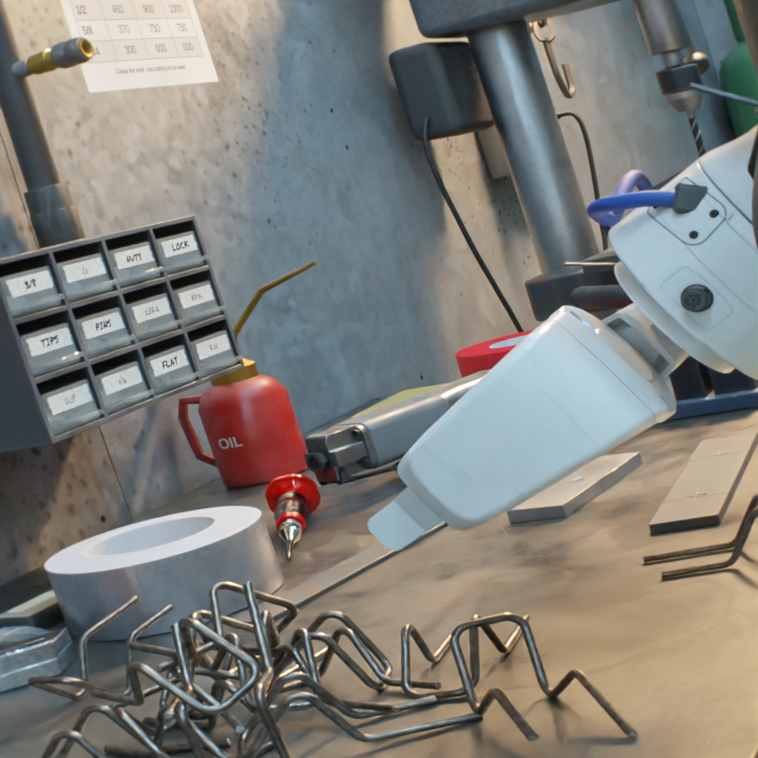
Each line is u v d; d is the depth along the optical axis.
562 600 0.754
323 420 1.558
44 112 1.265
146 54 1.409
